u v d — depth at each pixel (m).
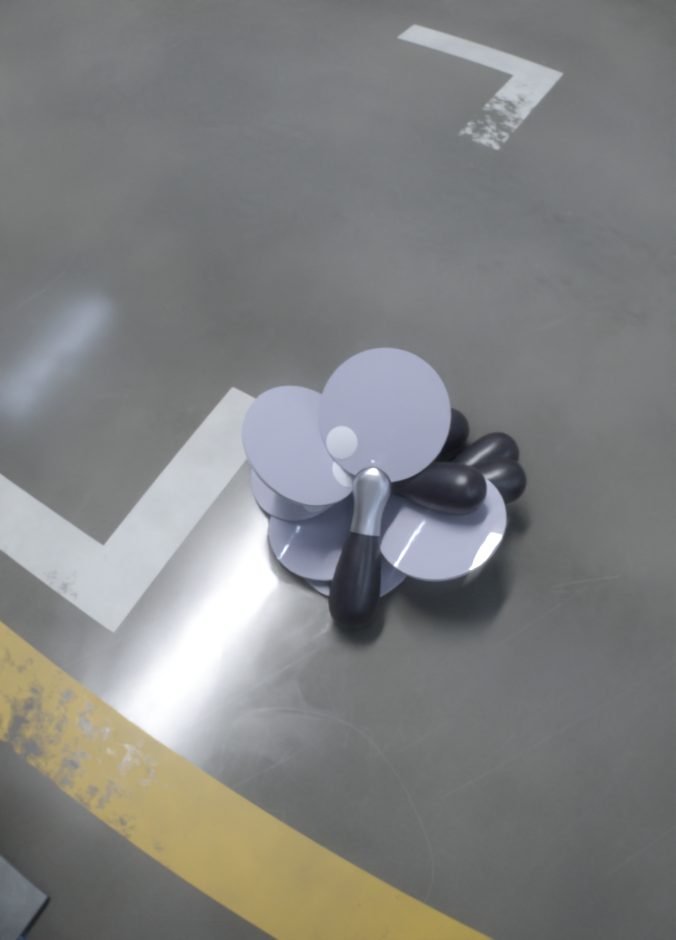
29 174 0.834
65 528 0.608
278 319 0.708
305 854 0.486
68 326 0.712
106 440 0.648
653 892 0.461
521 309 0.711
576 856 0.479
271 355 0.687
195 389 0.671
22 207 0.803
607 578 0.580
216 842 0.490
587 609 0.568
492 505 0.548
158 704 0.539
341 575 0.543
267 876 0.479
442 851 0.486
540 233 0.762
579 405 0.658
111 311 0.719
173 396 0.668
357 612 0.539
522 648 0.555
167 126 0.865
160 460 0.637
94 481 0.629
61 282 0.741
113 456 0.640
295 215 0.776
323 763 0.518
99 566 0.591
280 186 0.800
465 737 0.525
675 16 1.045
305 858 0.485
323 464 0.553
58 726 0.530
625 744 0.517
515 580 0.582
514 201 0.786
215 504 0.617
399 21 0.990
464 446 0.639
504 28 0.984
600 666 0.546
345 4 1.019
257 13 1.010
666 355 0.685
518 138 0.844
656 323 0.704
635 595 0.572
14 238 0.778
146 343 0.698
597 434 0.643
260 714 0.536
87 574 0.588
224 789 0.509
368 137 0.842
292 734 0.529
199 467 0.633
